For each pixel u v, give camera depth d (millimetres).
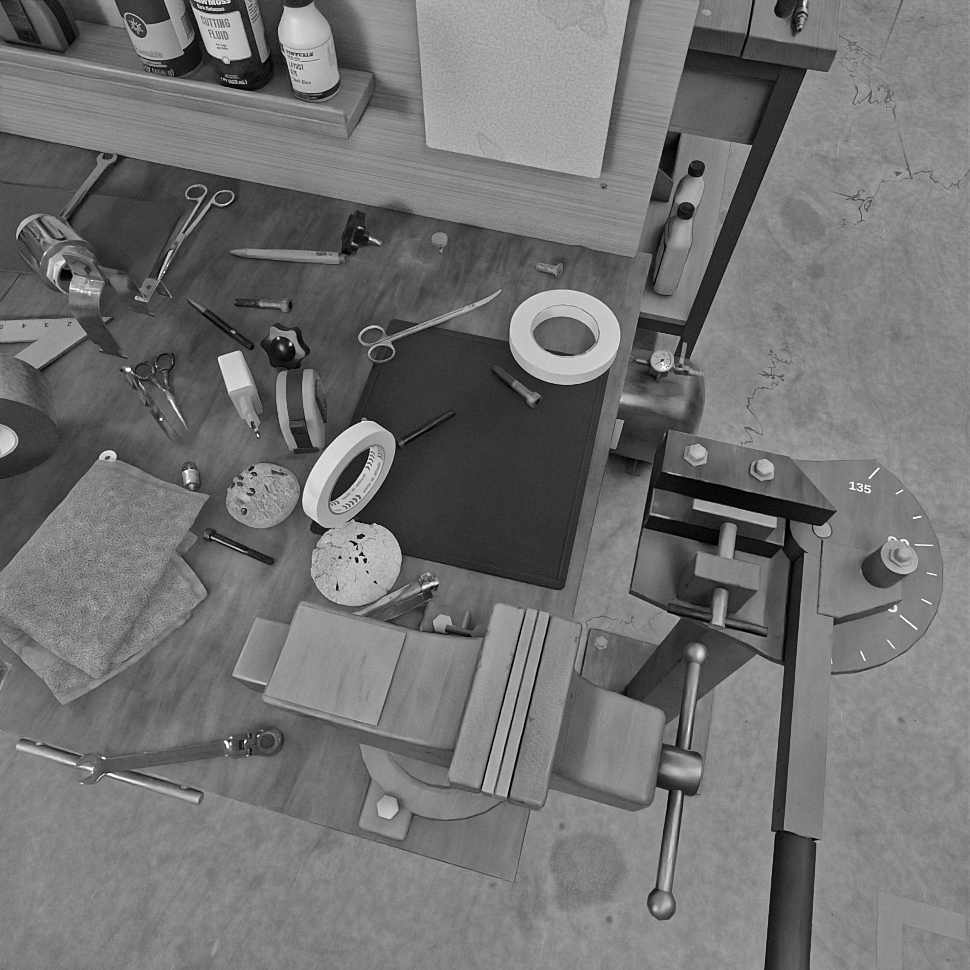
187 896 1395
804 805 619
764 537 716
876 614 729
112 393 834
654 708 570
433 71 760
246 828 1449
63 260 837
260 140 922
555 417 821
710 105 1322
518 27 699
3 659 696
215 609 720
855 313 2053
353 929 1373
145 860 1422
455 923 1379
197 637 708
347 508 741
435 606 710
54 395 832
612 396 838
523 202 900
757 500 720
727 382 1943
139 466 792
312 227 953
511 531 758
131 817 1456
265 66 769
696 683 609
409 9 729
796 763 634
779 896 594
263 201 974
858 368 1967
